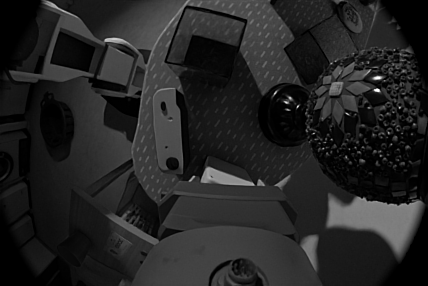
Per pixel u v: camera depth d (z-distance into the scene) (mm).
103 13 851
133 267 404
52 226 1387
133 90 554
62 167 1164
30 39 124
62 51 217
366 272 124
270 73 220
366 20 180
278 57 214
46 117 962
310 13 190
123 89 468
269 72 220
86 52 292
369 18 178
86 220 357
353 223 207
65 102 1020
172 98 172
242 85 225
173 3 872
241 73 221
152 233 881
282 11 193
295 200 410
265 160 252
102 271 422
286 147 248
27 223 1217
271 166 255
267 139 244
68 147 1117
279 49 211
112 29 899
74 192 335
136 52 458
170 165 188
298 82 223
